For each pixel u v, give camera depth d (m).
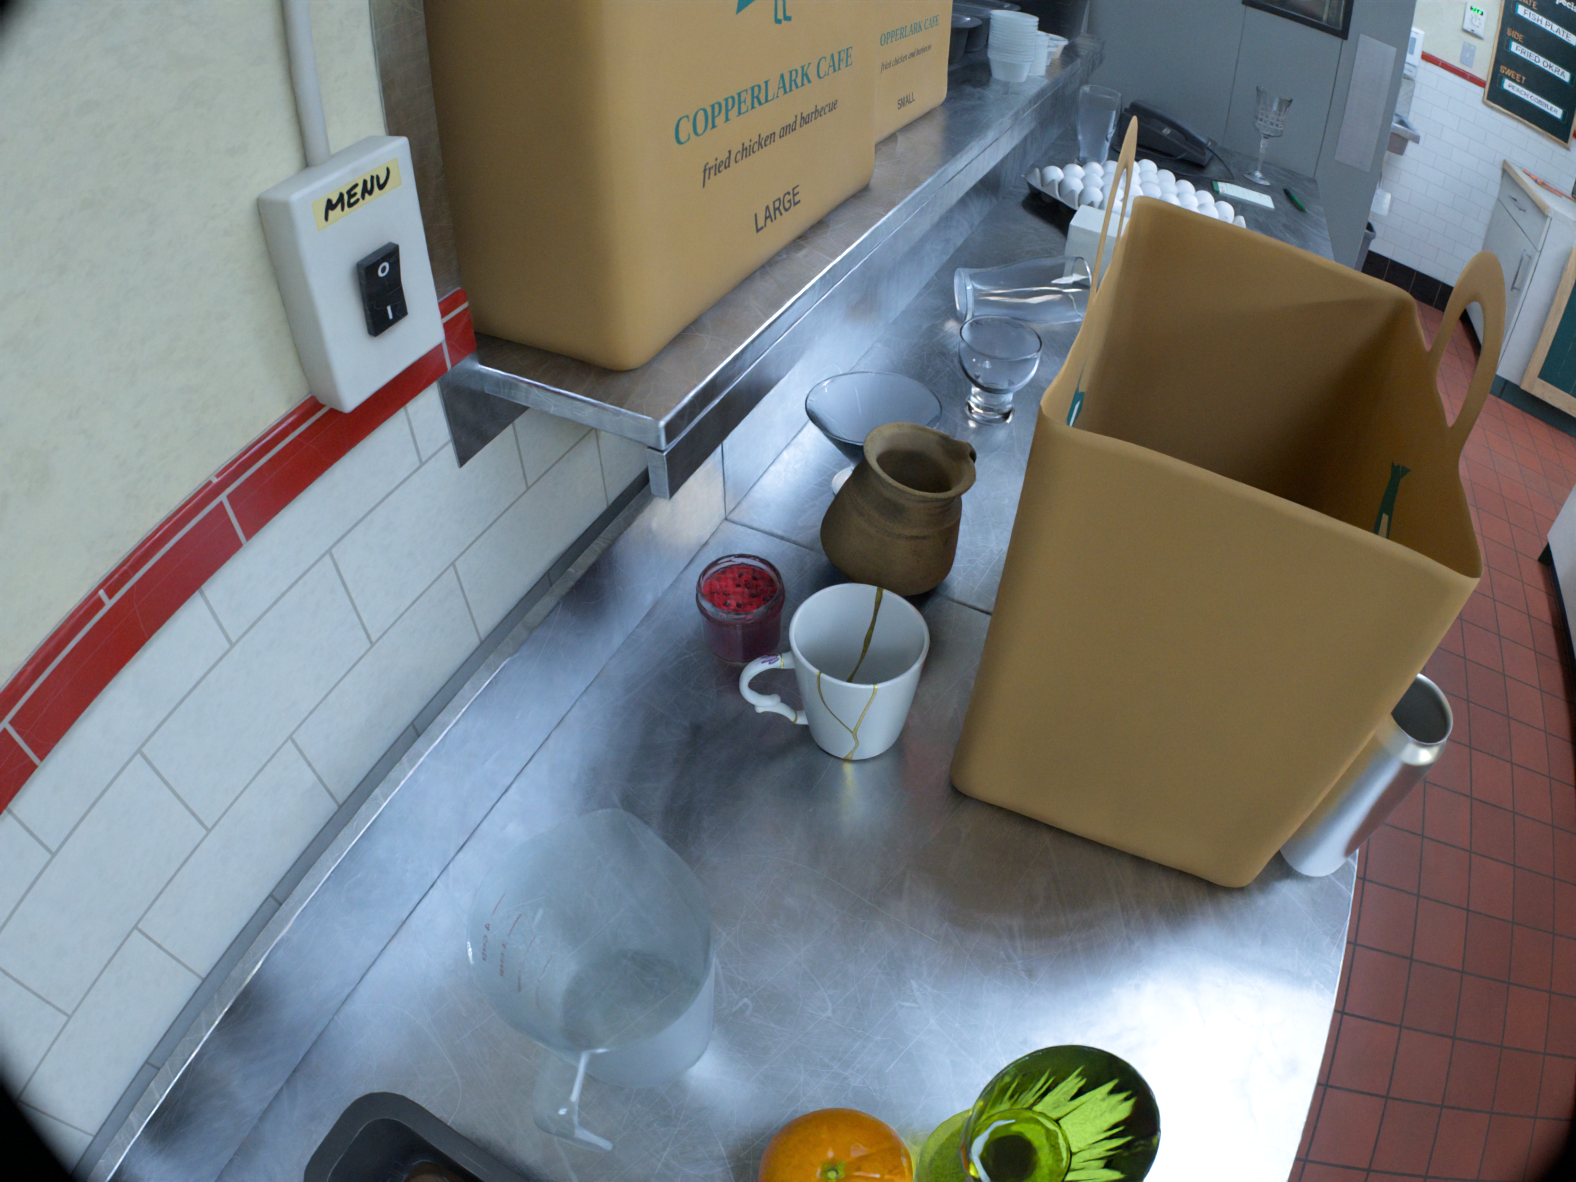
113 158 0.222
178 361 0.291
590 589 0.616
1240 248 0.590
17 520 0.230
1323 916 0.509
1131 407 0.726
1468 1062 1.073
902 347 1.007
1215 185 1.523
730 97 0.455
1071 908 0.531
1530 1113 0.941
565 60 0.356
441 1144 0.348
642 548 0.668
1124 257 0.637
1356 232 1.794
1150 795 0.510
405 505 0.461
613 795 0.589
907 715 0.607
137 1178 0.270
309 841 0.447
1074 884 0.544
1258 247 0.582
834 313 0.603
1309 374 0.622
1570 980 1.132
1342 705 0.397
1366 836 0.486
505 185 0.423
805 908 0.533
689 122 0.430
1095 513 0.404
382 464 0.434
